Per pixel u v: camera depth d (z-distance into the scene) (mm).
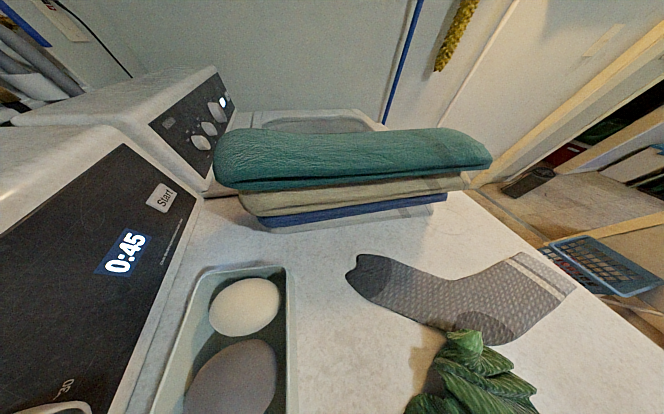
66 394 110
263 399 115
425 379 160
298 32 560
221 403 104
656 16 722
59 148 140
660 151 1697
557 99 1016
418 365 167
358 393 153
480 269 241
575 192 1787
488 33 661
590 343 184
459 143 189
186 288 211
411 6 557
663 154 1677
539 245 1293
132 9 461
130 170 187
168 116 269
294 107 767
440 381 160
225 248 252
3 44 268
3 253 100
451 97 872
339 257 247
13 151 132
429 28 614
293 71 650
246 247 254
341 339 180
